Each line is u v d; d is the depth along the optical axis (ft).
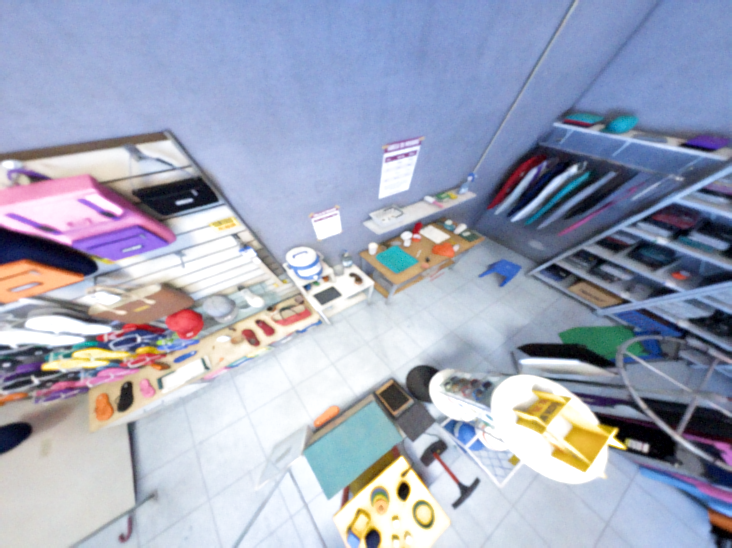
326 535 4.374
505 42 3.149
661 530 4.433
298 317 5.742
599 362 3.676
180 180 2.322
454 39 2.730
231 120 2.231
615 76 5.053
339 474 4.048
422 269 6.048
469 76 3.315
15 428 3.373
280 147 2.718
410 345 7.025
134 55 1.604
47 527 3.335
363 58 2.385
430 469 5.038
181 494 4.754
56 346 3.490
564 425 2.201
